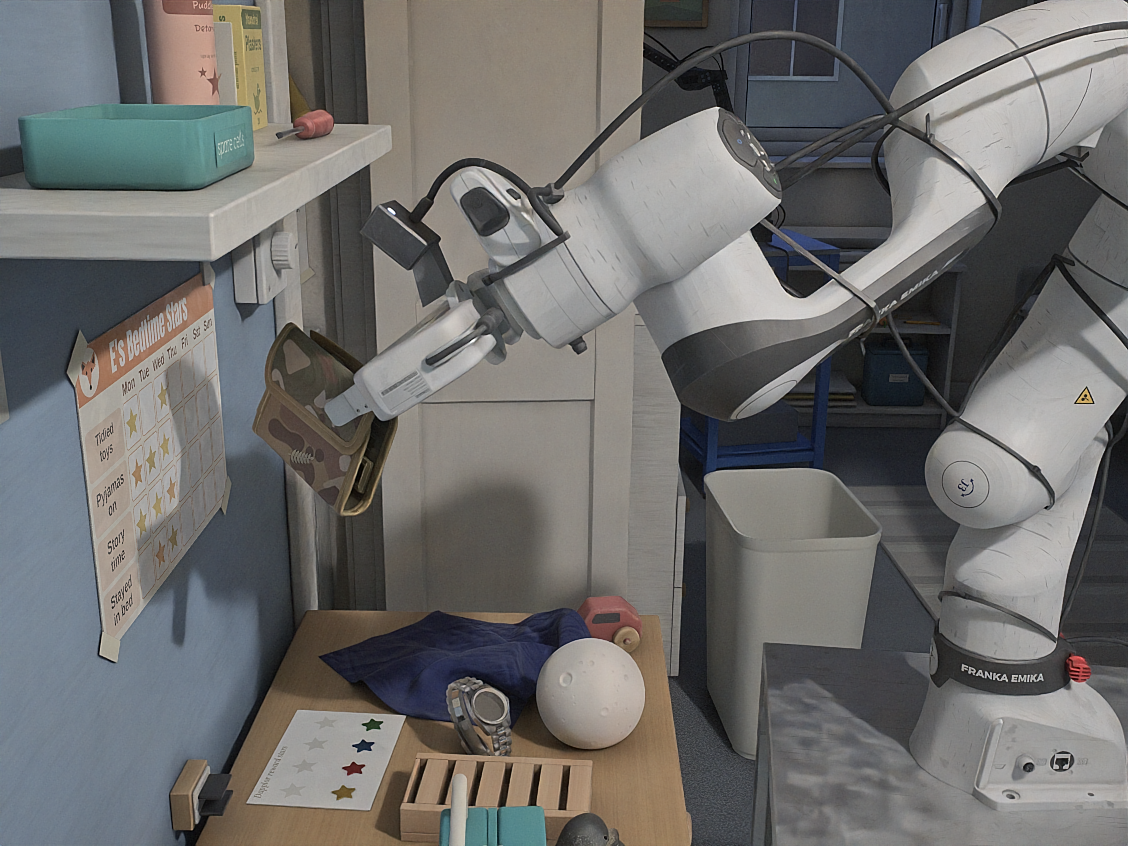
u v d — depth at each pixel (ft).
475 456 7.288
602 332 7.093
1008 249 15.365
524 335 7.056
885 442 14.485
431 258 2.623
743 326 2.636
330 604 8.065
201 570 3.396
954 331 14.597
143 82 2.896
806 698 4.485
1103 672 4.700
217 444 3.510
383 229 2.593
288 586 4.442
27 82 2.290
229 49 2.906
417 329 2.622
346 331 7.523
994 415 3.521
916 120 2.796
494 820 2.749
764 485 8.727
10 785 2.262
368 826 3.275
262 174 2.275
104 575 2.678
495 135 6.732
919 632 9.883
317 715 3.791
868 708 4.424
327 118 3.086
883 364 14.848
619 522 7.468
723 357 2.631
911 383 14.916
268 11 3.869
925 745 4.072
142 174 2.004
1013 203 15.192
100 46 2.635
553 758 3.588
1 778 2.226
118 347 2.740
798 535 8.849
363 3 6.434
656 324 2.757
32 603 2.338
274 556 4.226
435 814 3.184
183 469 3.207
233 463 3.699
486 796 3.242
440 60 6.586
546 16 6.568
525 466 7.337
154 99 2.701
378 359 2.404
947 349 14.722
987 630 3.829
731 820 7.496
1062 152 3.120
